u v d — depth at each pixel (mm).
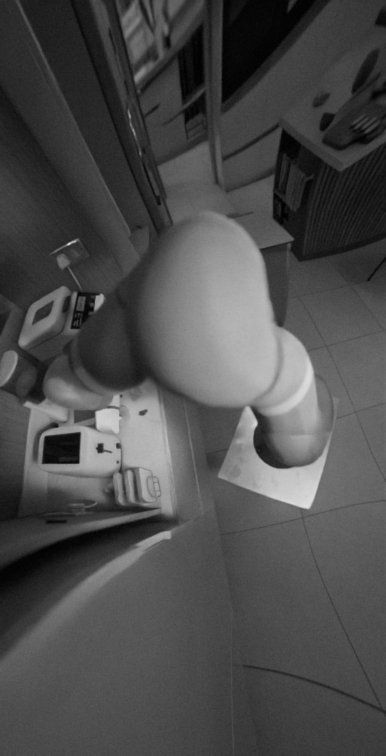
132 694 339
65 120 527
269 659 1054
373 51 1385
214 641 702
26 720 226
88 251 773
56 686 245
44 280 834
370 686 988
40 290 872
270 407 320
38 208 612
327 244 1970
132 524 641
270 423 382
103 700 294
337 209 1673
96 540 401
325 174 1461
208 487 1311
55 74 1022
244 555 1242
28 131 512
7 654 157
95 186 618
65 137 543
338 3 2453
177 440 972
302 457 418
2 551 230
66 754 258
